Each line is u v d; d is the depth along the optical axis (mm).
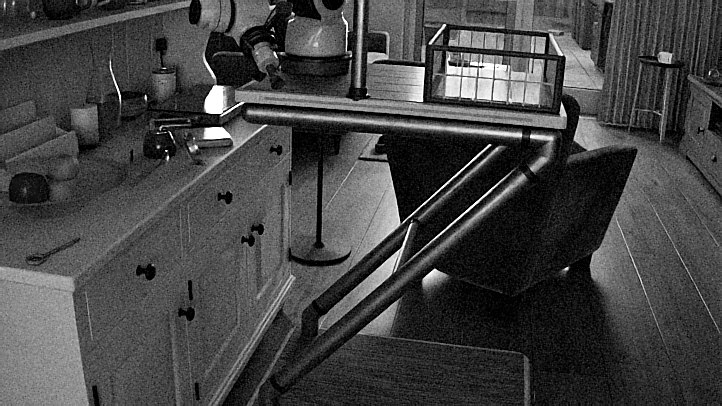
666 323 2619
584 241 2860
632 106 5587
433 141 2534
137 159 1695
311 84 1618
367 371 2030
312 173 4176
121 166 1640
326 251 3099
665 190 4145
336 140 4526
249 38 1300
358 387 1953
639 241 3382
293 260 3054
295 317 2596
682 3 5264
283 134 2344
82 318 1199
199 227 1700
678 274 3036
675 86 5434
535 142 1451
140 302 1420
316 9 1679
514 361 2099
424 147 2579
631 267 3096
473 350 2153
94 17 1540
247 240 2032
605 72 5524
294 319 2582
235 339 2058
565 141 2254
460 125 1473
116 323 1324
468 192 2526
